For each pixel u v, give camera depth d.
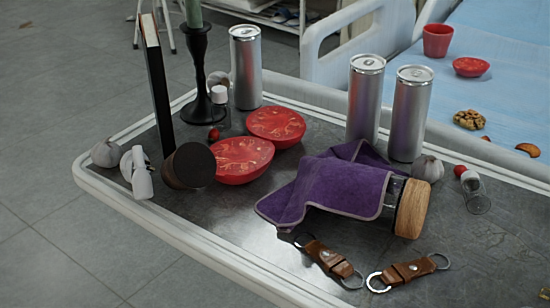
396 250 0.735
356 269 0.707
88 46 3.541
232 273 0.718
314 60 1.571
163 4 3.309
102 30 3.767
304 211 0.731
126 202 0.823
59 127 2.712
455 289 0.677
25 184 2.329
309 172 0.810
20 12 4.088
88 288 1.846
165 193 0.842
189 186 0.774
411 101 0.830
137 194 0.806
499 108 1.593
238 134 0.980
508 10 2.148
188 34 0.925
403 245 0.743
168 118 0.842
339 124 1.006
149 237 2.051
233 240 0.754
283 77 1.175
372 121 0.901
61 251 1.993
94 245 2.018
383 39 1.885
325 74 1.650
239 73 1.001
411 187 0.717
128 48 3.507
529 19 2.086
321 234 0.763
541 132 1.480
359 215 0.726
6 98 2.969
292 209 0.779
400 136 0.872
